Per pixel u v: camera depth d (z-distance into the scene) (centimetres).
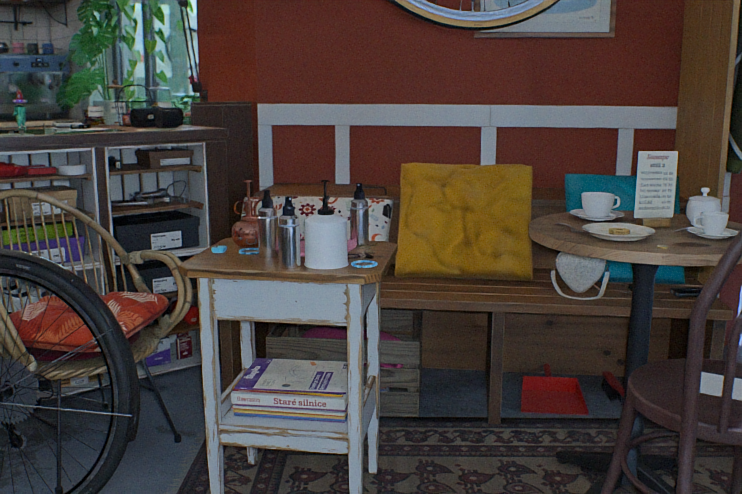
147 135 263.8
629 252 162.5
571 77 302.0
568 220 200.1
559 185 311.5
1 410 187.4
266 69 317.0
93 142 252.5
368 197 285.2
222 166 286.0
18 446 182.0
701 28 266.2
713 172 250.3
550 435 237.9
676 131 297.1
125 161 291.7
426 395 270.9
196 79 387.6
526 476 212.4
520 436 237.3
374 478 211.4
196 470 215.3
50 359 203.4
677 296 241.9
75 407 258.6
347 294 172.2
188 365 291.5
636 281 190.1
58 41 558.4
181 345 296.0
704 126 261.1
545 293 246.2
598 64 299.6
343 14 308.2
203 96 357.0
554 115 305.4
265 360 205.4
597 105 302.9
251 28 316.6
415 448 229.4
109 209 262.2
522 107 306.4
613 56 298.2
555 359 290.3
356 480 182.0
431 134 313.9
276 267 174.2
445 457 223.7
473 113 309.4
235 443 185.4
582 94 302.8
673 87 297.7
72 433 238.7
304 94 317.1
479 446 230.6
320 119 317.9
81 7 472.7
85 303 178.6
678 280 257.0
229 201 323.6
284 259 172.2
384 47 308.9
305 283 174.0
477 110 308.9
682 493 139.3
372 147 318.2
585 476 212.1
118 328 179.1
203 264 177.0
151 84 475.4
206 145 280.6
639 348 192.4
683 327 262.8
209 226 287.1
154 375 288.7
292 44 313.4
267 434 183.6
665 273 256.1
